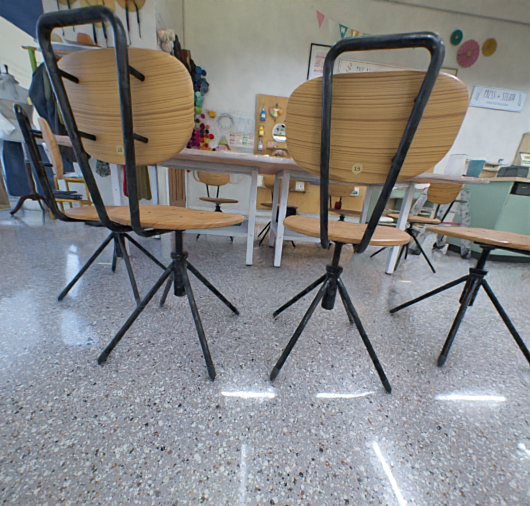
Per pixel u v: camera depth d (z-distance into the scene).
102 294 1.178
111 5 2.650
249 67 3.900
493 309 1.411
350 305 0.791
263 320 1.078
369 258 2.299
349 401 0.699
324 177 0.519
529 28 3.957
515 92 4.237
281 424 0.613
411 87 0.459
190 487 0.471
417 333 1.086
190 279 1.448
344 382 0.767
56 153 0.824
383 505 0.471
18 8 3.016
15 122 2.604
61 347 0.807
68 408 0.605
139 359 0.786
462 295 0.998
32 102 2.423
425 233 2.569
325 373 0.798
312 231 0.635
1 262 1.446
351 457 0.551
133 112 0.496
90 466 0.490
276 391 0.710
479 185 2.673
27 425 0.557
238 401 0.667
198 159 1.419
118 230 0.610
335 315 1.179
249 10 3.664
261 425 0.606
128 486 0.464
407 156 0.508
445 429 0.639
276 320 1.088
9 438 0.527
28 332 0.865
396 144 0.503
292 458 0.538
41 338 0.841
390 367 0.854
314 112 0.530
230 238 2.605
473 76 4.135
